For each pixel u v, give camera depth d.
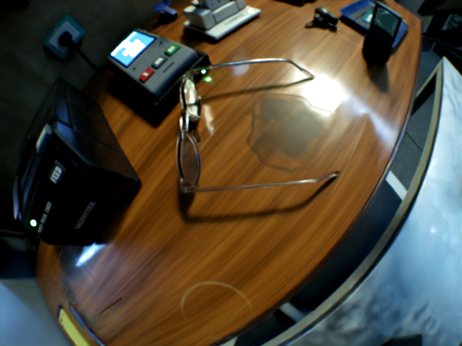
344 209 0.167
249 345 0.836
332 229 0.166
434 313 0.075
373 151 0.170
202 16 0.228
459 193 0.117
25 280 0.232
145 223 0.217
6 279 0.160
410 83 0.166
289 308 0.746
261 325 0.869
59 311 0.216
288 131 0.200
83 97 0.234
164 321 0.179
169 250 0.201
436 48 0.768
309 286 0.675
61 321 0.209
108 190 0.187
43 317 0.195
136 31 0.250
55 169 0.126
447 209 0.125
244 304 0.167
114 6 0.253
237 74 0.235
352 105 0.188
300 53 0.221
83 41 0.263
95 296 0.211
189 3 0.327
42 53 0.194
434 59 0.841
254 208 0.191
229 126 0.219
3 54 0.104
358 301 0.148
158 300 0.189
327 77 0.204
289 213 0.181
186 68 0.225
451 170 0.133
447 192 0.131
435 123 0.174
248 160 0.204
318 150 0.188
